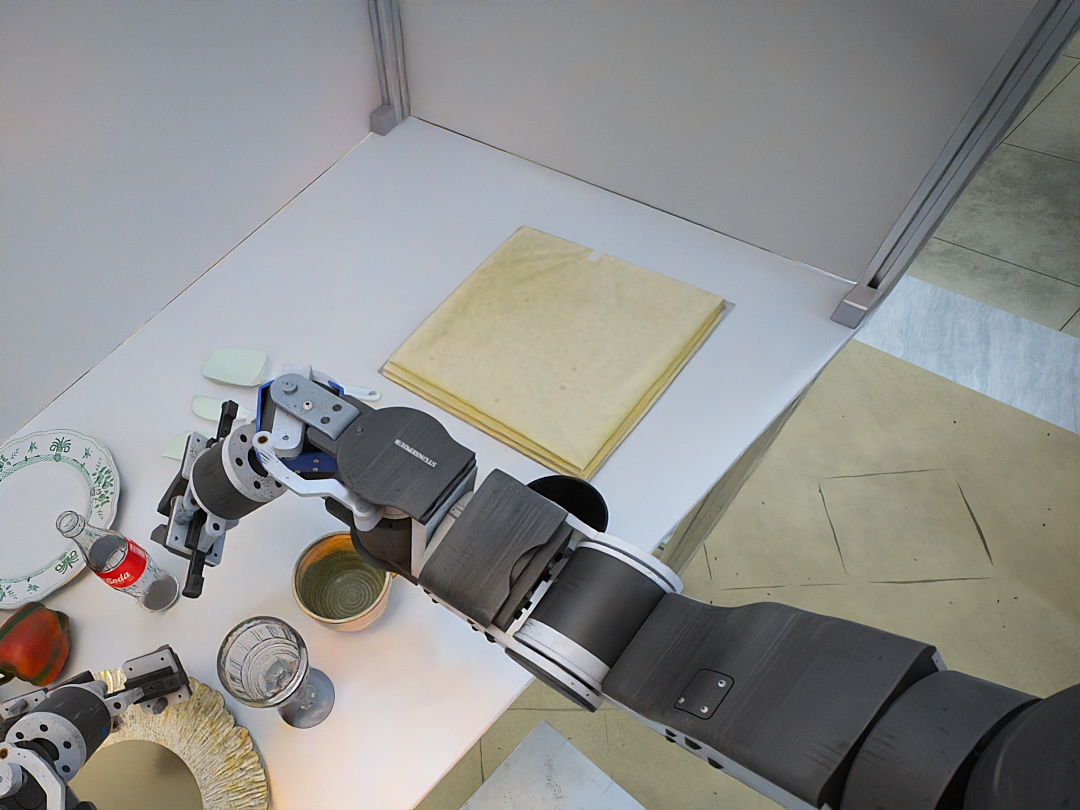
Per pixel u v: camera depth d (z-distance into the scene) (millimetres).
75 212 742
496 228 815
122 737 629
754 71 594
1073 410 1322
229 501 432
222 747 588
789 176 635
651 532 600
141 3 661
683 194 730
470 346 721
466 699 574
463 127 897
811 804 193
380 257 841
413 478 325
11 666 621
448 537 323
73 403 860
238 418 770
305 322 823
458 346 726
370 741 578
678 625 288
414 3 812
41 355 820
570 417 653
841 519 1337
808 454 1412
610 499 623
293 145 883
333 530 681
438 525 336
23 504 789
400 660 604
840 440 1408
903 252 584
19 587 721
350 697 600
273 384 361
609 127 738
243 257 906
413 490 322
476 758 1304
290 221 916
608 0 643
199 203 841
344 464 332
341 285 836
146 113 729
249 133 829
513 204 826
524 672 573
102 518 734
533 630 318
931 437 1365
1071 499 1252
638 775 1224
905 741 178
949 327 1461
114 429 821
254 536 701
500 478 322
